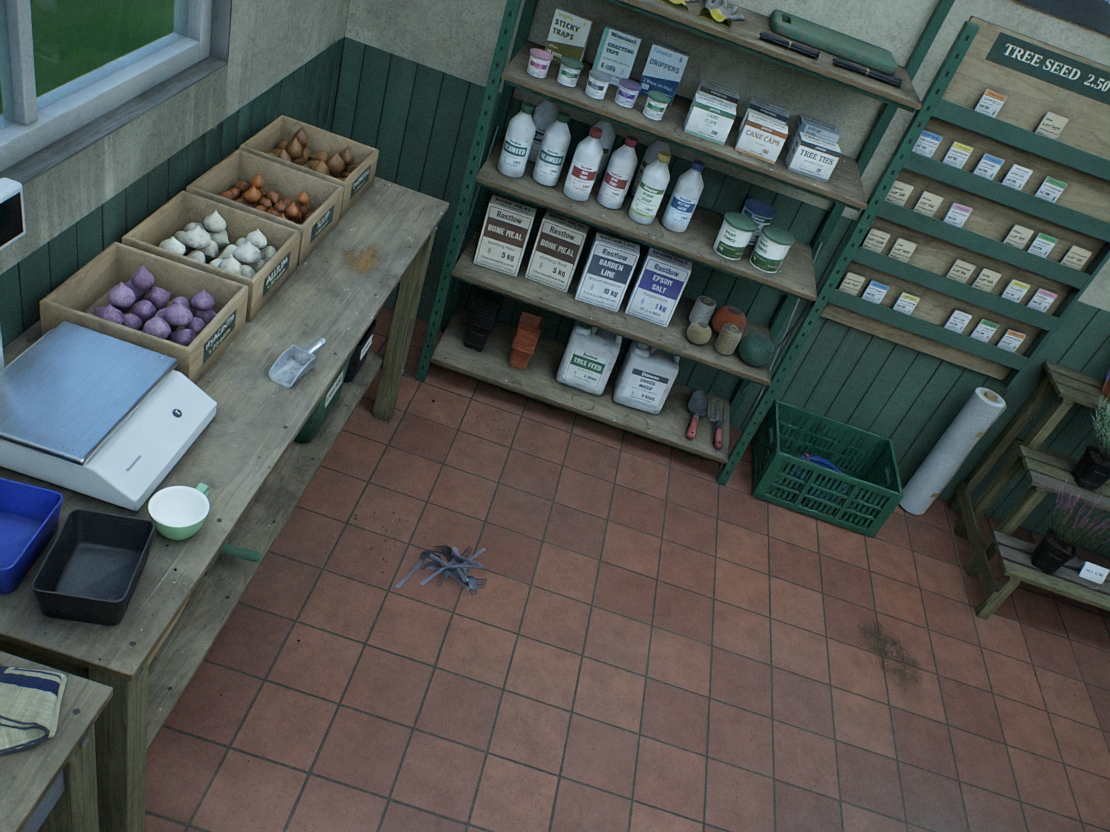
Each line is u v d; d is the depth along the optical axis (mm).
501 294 3194
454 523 2954
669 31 2970
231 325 1962
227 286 1986
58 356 1667
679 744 2562
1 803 1142
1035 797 2790
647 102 2800
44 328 1797
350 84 3247
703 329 3216
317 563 2674
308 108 3043
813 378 3636
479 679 2533
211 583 2233
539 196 2964
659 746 2538
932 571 3487
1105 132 2913
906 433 3714
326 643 2479
